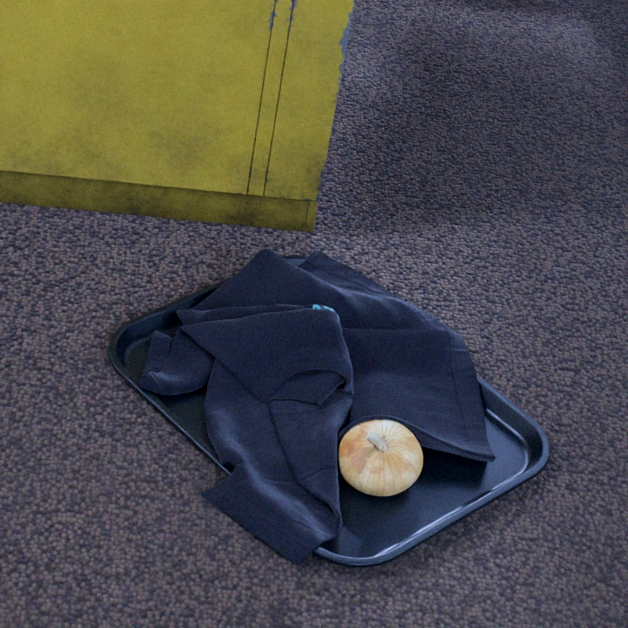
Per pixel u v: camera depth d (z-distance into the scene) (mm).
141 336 2015
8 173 2155
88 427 1895
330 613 1740
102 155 2118
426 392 2007
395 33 2638
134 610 1708
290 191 2159
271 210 2201
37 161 2120
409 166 2369
